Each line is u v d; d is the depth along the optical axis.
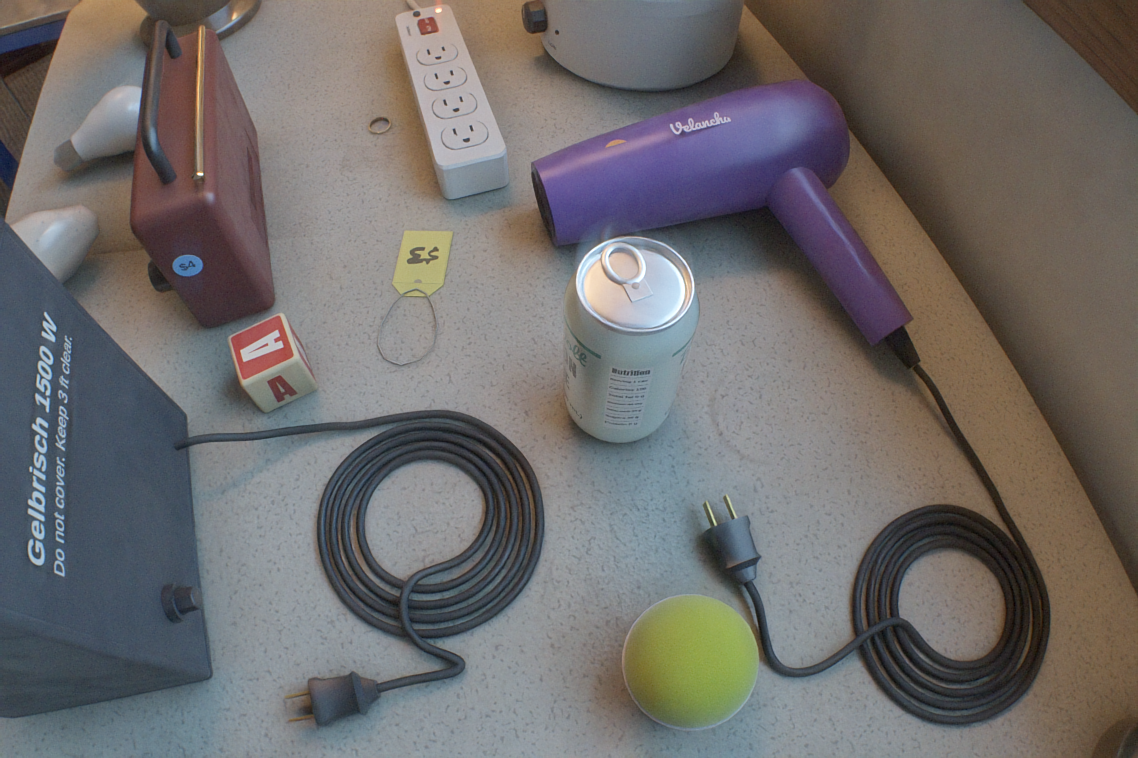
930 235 0.524
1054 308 0.413
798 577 0.370
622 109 0.552
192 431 0.409
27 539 0.210
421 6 0.633
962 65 0.428
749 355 0.439
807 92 0.437
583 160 0.431
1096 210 0.356
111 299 0.459
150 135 0.335
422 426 0.408
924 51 0.460
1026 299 0.438
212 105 0.397
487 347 0.440
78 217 0.438
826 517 0.387
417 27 0.557
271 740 0.323
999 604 0.359
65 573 0.228
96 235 0.458
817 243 0.433
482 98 0.507
